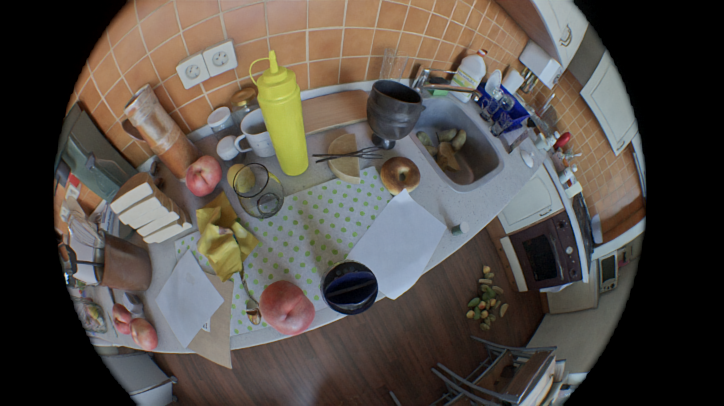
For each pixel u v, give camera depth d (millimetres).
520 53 534
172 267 266
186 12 113
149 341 125
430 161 461
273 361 789
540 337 713
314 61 415
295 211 362
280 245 330
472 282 1147
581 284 517
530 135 705
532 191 834
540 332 773
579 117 462
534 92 805
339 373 808
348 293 192
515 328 943
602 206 380
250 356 773
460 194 432
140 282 191
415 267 340
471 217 407
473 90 426
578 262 451
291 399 656
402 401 700
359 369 833
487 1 248
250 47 293
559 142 699
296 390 704
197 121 379
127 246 181
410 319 1012
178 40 159
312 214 364
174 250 284
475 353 872
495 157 547
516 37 413
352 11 302
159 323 191
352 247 345
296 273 312
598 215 429
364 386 769
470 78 544
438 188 430
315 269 320
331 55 416
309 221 357
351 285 199
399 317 1015
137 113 146
